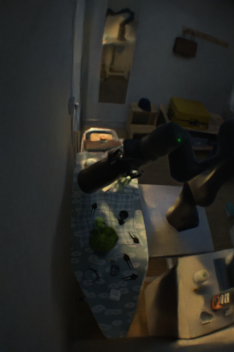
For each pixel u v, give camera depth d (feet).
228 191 8.058
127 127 9.281
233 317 2.603
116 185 3.914
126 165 2.632
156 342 3.079
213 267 3.244
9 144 0.988
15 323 0.845
